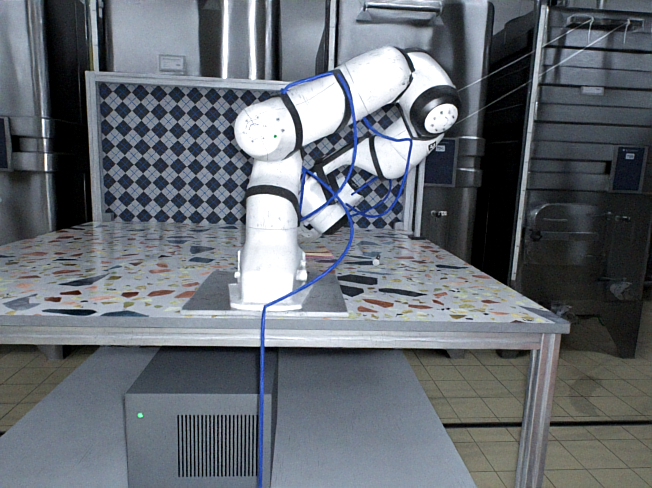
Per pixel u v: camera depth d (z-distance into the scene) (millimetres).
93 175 1978
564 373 2539
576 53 2429
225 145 2029
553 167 2524
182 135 2011
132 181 2031
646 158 2528
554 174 2509
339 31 2306
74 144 2518
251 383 1202
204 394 1139
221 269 1197
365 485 1250
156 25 2218
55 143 2317
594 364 2677
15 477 1232
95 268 1156
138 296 933
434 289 1077
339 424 1540
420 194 1825
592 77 2437
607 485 1632
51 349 2452
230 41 2261
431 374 2461
